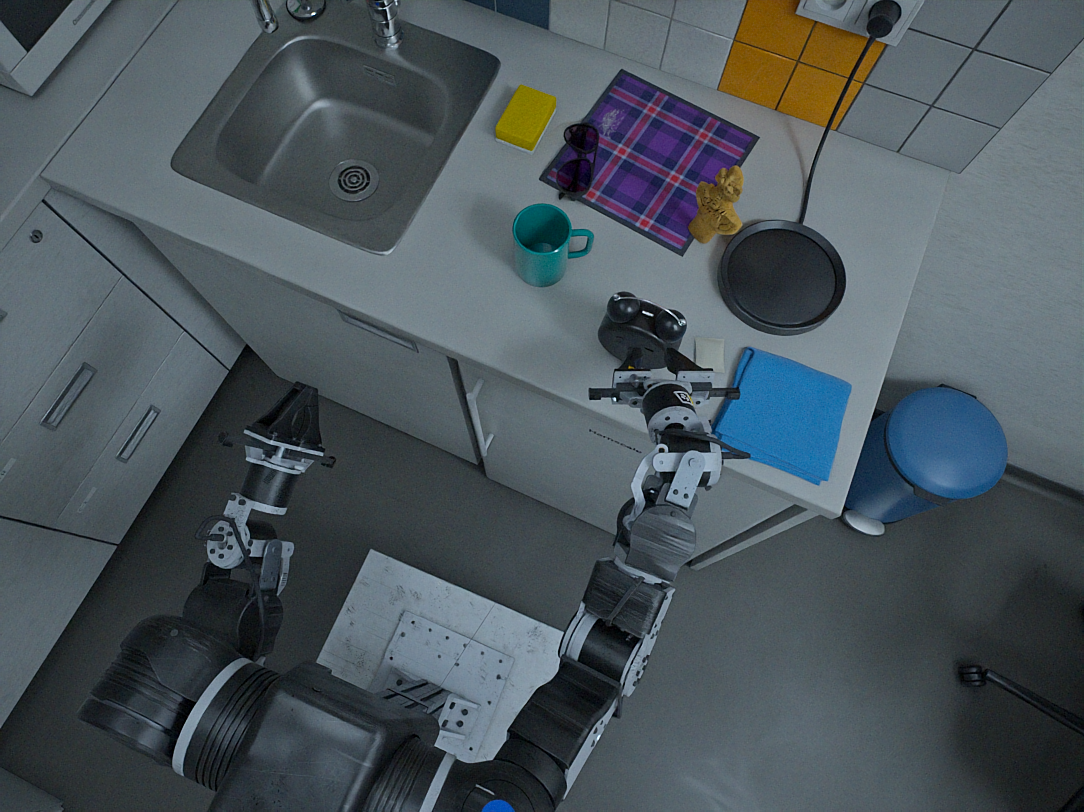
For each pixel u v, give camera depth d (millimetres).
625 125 1129
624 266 1052
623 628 708
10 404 1256
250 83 1159
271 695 547
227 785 527
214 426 1917
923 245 1062
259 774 528
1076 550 1810
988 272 1267
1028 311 1312
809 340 1014
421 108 1232
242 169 1197
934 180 1098
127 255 1369
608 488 1380
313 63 1232
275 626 807
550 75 1164
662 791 1638
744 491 1048
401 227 1069
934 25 918
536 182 1099
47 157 1113
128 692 565
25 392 1275
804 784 1642
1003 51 911
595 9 1114
